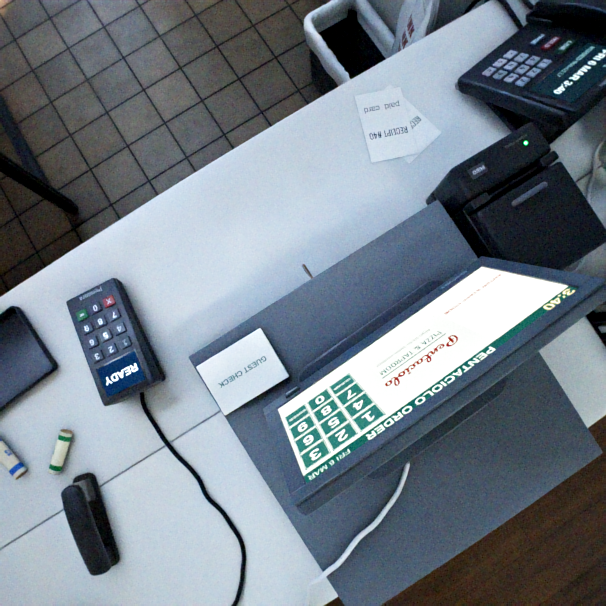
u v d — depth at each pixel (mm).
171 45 1777
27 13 1793
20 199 1727
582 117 802
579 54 681
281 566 740
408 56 812
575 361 766
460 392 427
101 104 1757
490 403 657
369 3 1452
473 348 470
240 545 737
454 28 816
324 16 1471
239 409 658
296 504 417
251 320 668
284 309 669
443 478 649
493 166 645
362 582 637
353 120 802
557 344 768
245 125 1747
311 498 419
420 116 801
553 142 798
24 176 1368
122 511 748
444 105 804
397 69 810
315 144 798
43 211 1723
